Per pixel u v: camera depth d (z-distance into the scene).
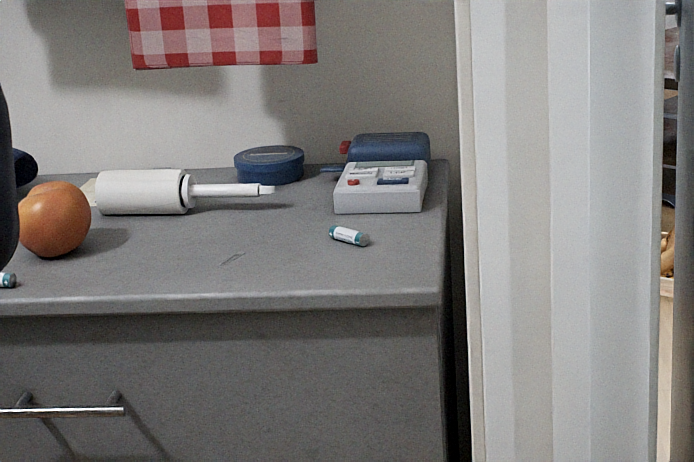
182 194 1.383
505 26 0.793
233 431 1.224
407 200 1.343
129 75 1.565
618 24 0.785
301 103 1.555
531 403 0.884
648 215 0.827
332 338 1.178
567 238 0.826
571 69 0.786
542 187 0.827
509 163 0.824
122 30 1.546
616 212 0.828
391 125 1.554
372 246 1.251
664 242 3.448
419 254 1.218
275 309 1.152
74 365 1.216
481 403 0.917
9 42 1.566
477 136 0.820
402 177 1.373
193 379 1.208
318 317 1.172
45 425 1.244
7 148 0.700
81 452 1.251
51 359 1.217
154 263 1.247
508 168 0.825
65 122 1.596
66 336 1.206
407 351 1.175
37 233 1.251
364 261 1.209
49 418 1.240
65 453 1.253
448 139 1.552
